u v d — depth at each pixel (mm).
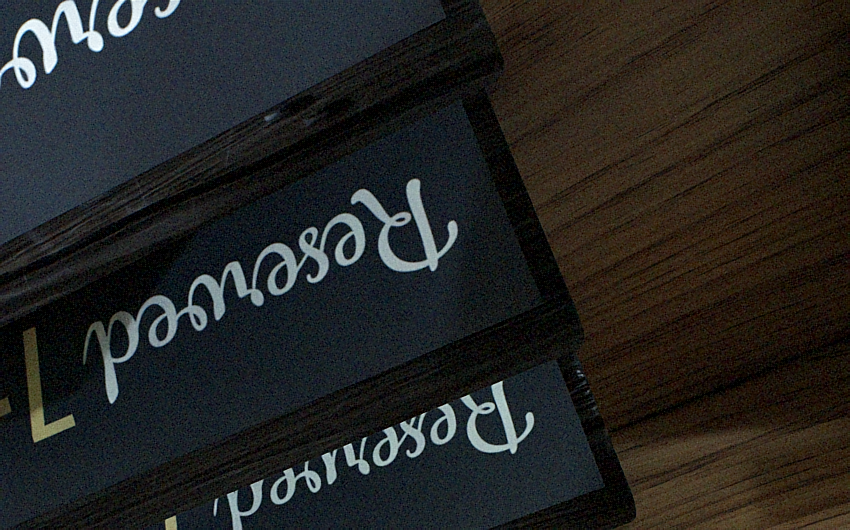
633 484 363
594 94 277
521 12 257
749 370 367
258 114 198
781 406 359
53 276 206
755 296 342
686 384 366
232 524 313
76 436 262
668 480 360
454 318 248
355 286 254
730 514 349
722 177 305
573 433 302
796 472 349
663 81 279
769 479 350
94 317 266
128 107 203
